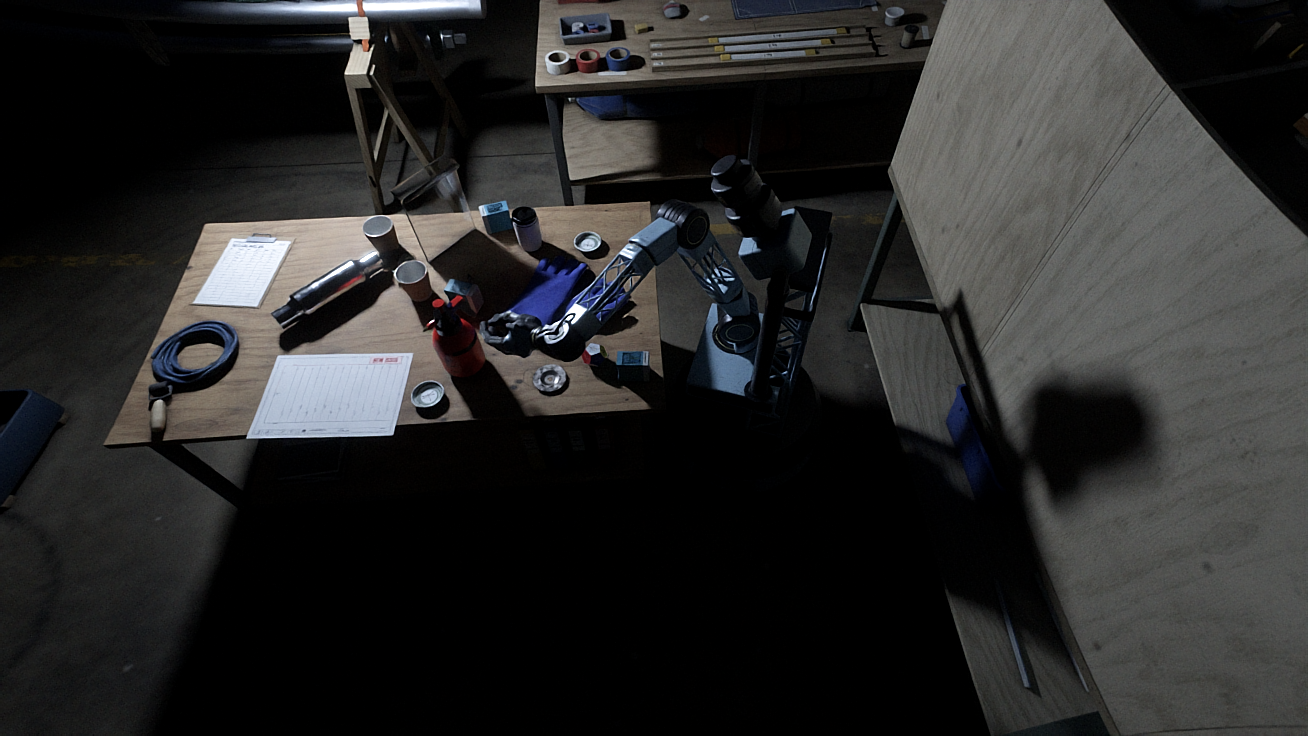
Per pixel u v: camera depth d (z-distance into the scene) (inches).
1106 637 58.45
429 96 168.50
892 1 127.76
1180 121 47.80
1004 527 96.34
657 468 111.24
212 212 147.69
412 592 101.58
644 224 98.39
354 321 89.99
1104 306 55.19
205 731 93.13
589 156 142.77
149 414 83.07
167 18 121.24
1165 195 48.93
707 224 73.82
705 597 99.76
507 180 151.04
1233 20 158.91
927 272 87.24
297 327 89.72
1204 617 49.01
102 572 105.38
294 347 87.93
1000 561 93.77
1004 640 88.33
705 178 149.52
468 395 83.08
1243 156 51.37
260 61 177.84
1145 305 51.04
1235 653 47.49
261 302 92.10
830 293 130.51
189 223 145.98
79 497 112.20
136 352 127.65
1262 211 42.80
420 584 102.18
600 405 81.70
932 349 113.18
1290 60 145.58
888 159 139.16
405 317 90.12
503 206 96.16
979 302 74.70
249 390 84.50
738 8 128.36
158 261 140.10
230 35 143.78
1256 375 43.50
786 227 63.72
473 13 120.95
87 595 103.70
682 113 147.15
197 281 94.63
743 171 60.07
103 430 118.77
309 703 94.06
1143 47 51.24
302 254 96.93
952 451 102.91
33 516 110.89
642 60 120.48
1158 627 52.89
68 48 178.86
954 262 79.94
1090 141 55.94
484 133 160.18
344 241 98.13
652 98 143.79
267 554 105.60
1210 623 48.68
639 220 98.87
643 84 118.04
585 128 147.83
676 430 103.96
